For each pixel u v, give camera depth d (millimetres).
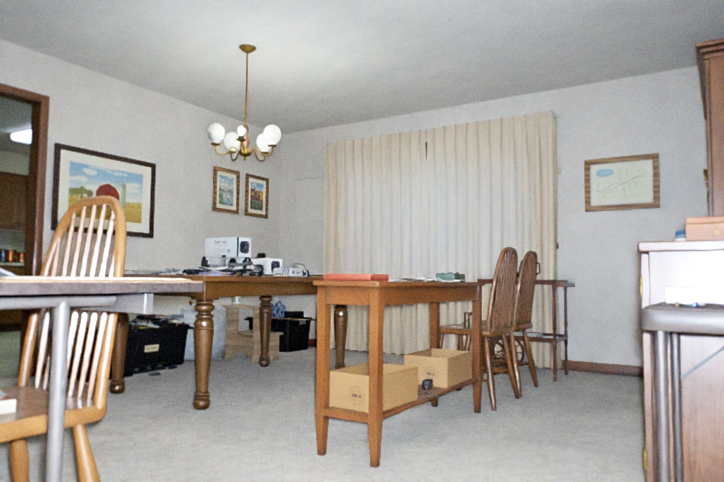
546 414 3207
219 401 3439
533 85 4925
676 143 4492
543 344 4835
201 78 4848
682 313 1080
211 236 5745
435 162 5486
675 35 3909
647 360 1556
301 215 6473
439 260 5433
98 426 2847
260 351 5012
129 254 4946
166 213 5286
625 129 4696
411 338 5523
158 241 5204
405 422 2983
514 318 3738
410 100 5370
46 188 4355
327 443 2587
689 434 1485
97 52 4320
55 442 932
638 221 4602
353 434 2740
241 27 3853
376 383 2275
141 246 5050
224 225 5899
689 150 4441
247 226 6185
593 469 2282
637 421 3079
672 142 4507
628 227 4639
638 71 4578
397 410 2415
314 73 4695
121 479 2106
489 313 3346
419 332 5436
